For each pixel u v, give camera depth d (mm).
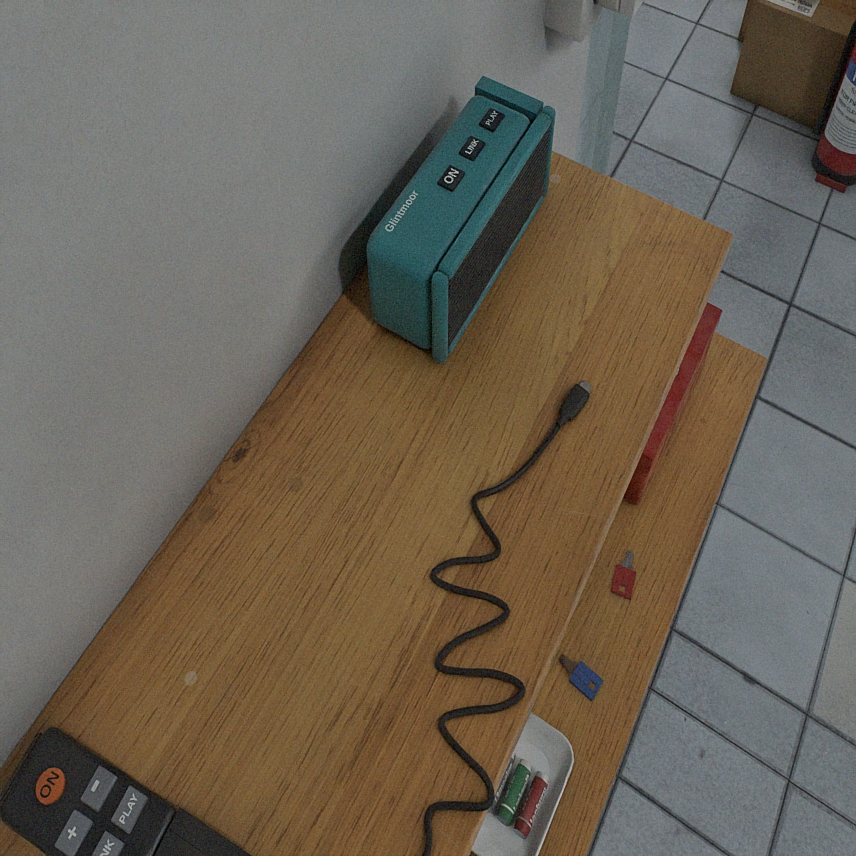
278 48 454
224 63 419
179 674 472
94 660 477
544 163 626
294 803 436
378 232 546
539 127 595
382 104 574
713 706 1705
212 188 444
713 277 616
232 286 490
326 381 573
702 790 1624
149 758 449
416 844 426
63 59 335
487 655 475
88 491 437
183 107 404
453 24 629
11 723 445
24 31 316
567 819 762
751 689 1721
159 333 445
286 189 506
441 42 622
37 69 326
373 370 577
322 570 503
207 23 400
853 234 2365
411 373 576
